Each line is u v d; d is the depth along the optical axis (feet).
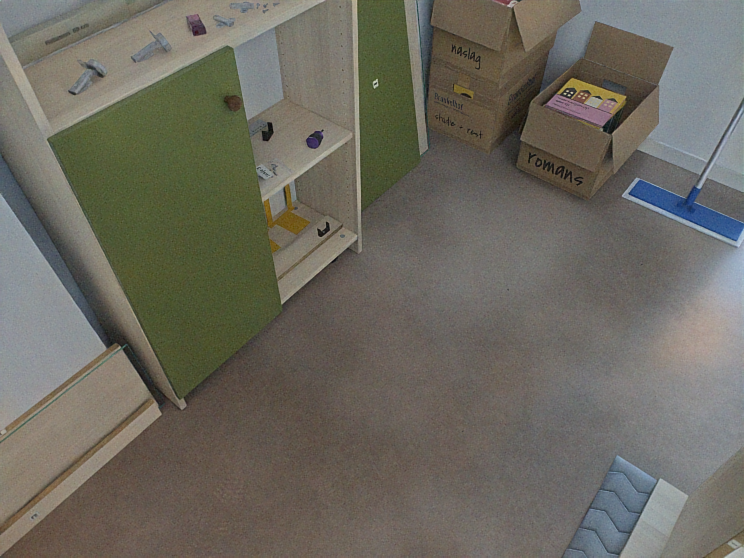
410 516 4.636
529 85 7.528
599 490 4.740
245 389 5.379
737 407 5.226
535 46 7.003
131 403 4.998
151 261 3.960
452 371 5.486
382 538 4.530
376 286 6.156
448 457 4.946
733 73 6.386
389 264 6.354
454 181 7.227
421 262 6.369
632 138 6.671
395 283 6.181
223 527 4.592
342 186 5.886
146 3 3.894
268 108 5.508
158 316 4.283
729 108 6.625
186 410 5.246
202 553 4.470
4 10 3.416
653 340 5.693
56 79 3.384
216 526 4.597
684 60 6.625
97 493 4.771
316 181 6.135
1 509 4.405
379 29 5.998
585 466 4.887
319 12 4.658
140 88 3.337
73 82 3.363
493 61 6.648
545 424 5.134
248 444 5.034
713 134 6.909
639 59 6.868
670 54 6.622
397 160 7.056
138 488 4.795
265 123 5.343
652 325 5.808
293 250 6.025
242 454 4.976
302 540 4.525
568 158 6.676
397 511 4.661
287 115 5.434
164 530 4.580
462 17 6.520
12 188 4.085
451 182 7.216
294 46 5.092
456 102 7.366
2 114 3.255
